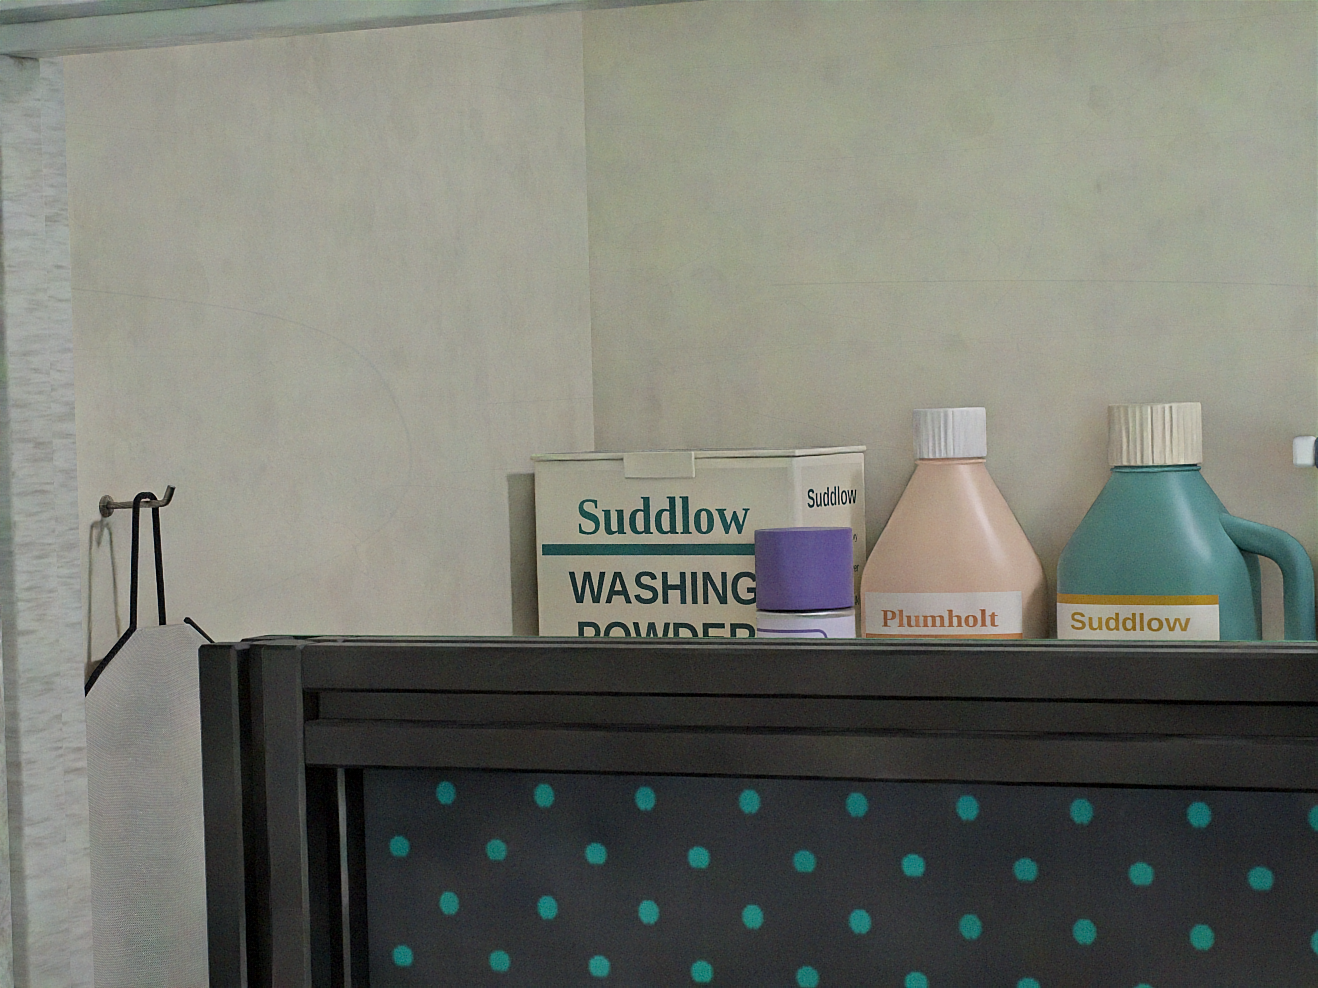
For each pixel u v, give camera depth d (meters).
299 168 1.960
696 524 2.097
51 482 1.452
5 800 1.377
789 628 1.977
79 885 1.487
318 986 1.113
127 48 1.419
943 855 1.053
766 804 1.078
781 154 2.207
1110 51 2.103
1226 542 1.965
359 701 1.106
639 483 2.116
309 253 1.968
